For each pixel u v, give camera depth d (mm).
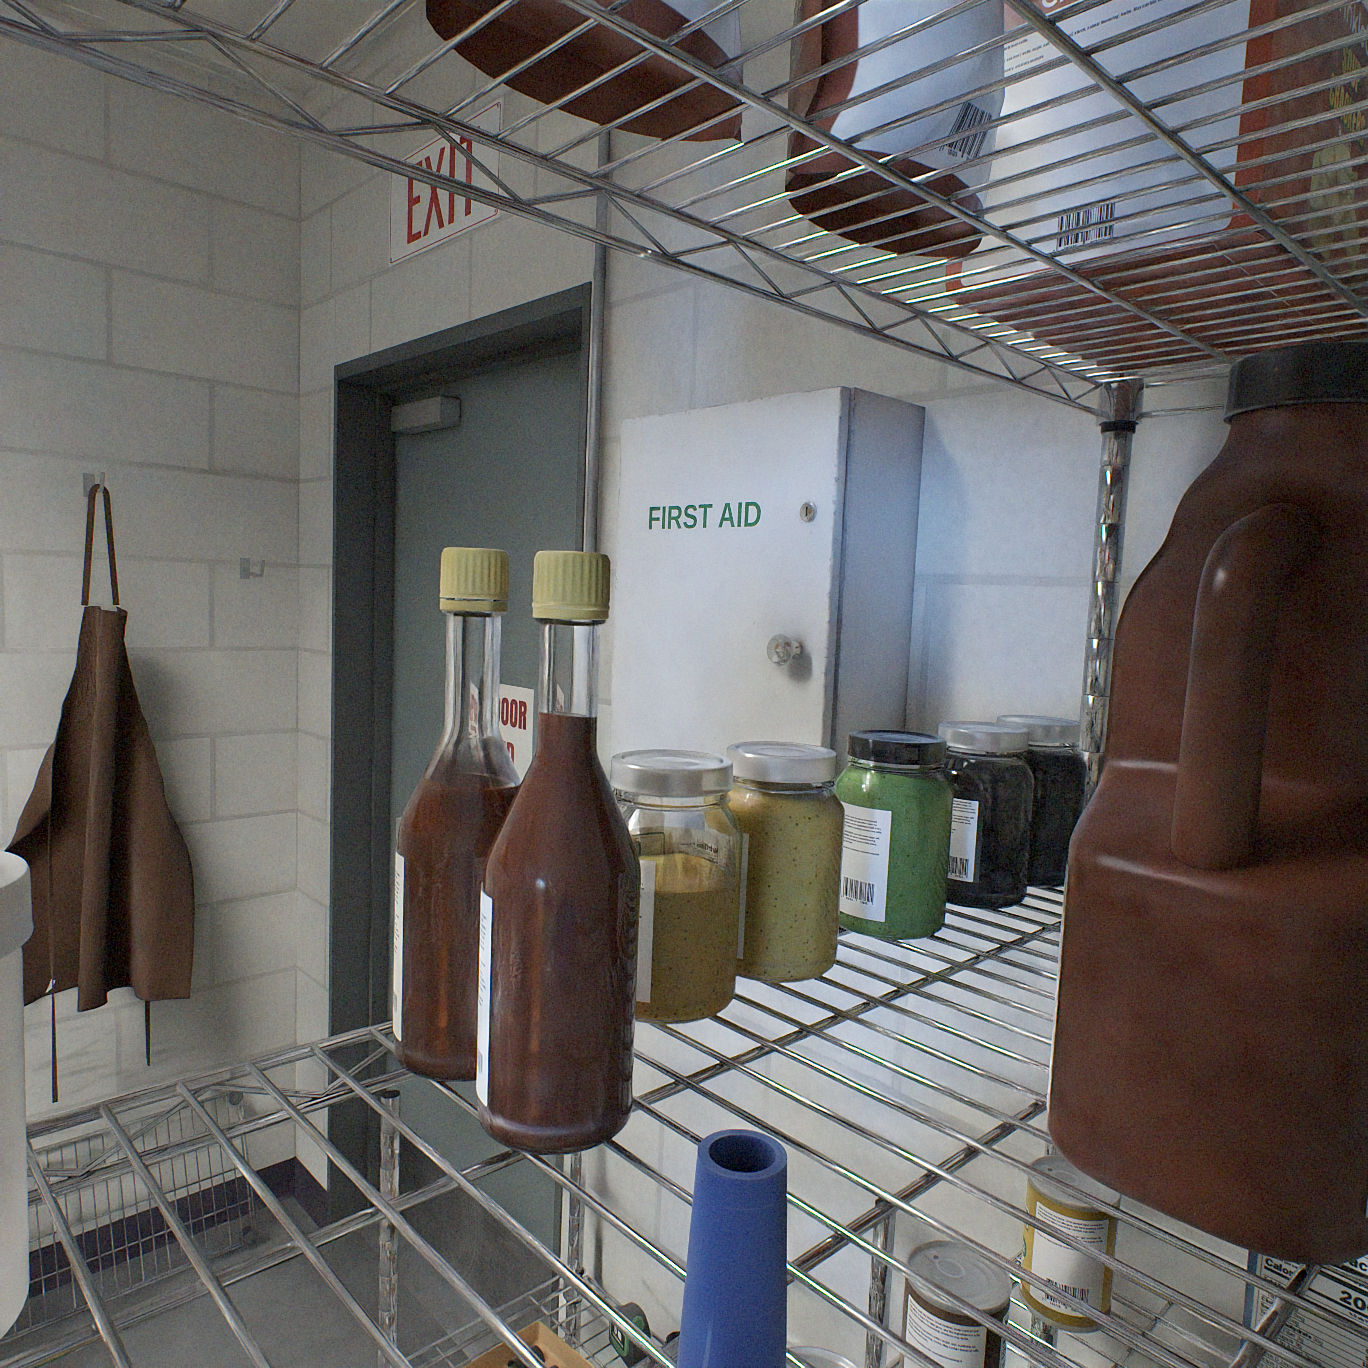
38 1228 2087
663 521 1210
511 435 1959
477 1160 2150
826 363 1208
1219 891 306
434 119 418
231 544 2301
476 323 1782
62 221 2015
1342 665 330
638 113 408
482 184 1750
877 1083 1189
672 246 1402
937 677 1108
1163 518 924
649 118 432
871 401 1039
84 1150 2212
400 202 1971
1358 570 327
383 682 2347
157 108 2112
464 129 428
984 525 1059
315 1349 2049
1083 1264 814
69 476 2067
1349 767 329
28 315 1992
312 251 2294
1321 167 435
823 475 1027
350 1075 398
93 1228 2241
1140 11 551
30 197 1975
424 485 2221
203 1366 1993
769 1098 1319
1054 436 999
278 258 2310
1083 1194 338
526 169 1656
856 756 591
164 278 2153
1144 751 377
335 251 2205
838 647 1045
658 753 497
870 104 463
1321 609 334
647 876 445
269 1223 2442
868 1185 338
